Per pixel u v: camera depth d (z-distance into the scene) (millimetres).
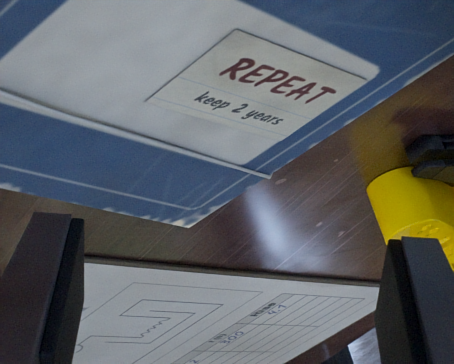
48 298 140
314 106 412
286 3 346
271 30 358
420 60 405
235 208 540
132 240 538
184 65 362
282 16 352
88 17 322
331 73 393
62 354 142
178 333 674
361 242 633
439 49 401
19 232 495
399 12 370
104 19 326
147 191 436
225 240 572
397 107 493
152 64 355
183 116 391
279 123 416
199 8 335
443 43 398
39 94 351
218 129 408
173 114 388
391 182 551
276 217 564
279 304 680
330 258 642
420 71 413
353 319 756
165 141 404
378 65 399
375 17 369
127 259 557
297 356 808
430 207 547
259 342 740
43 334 137
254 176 452
